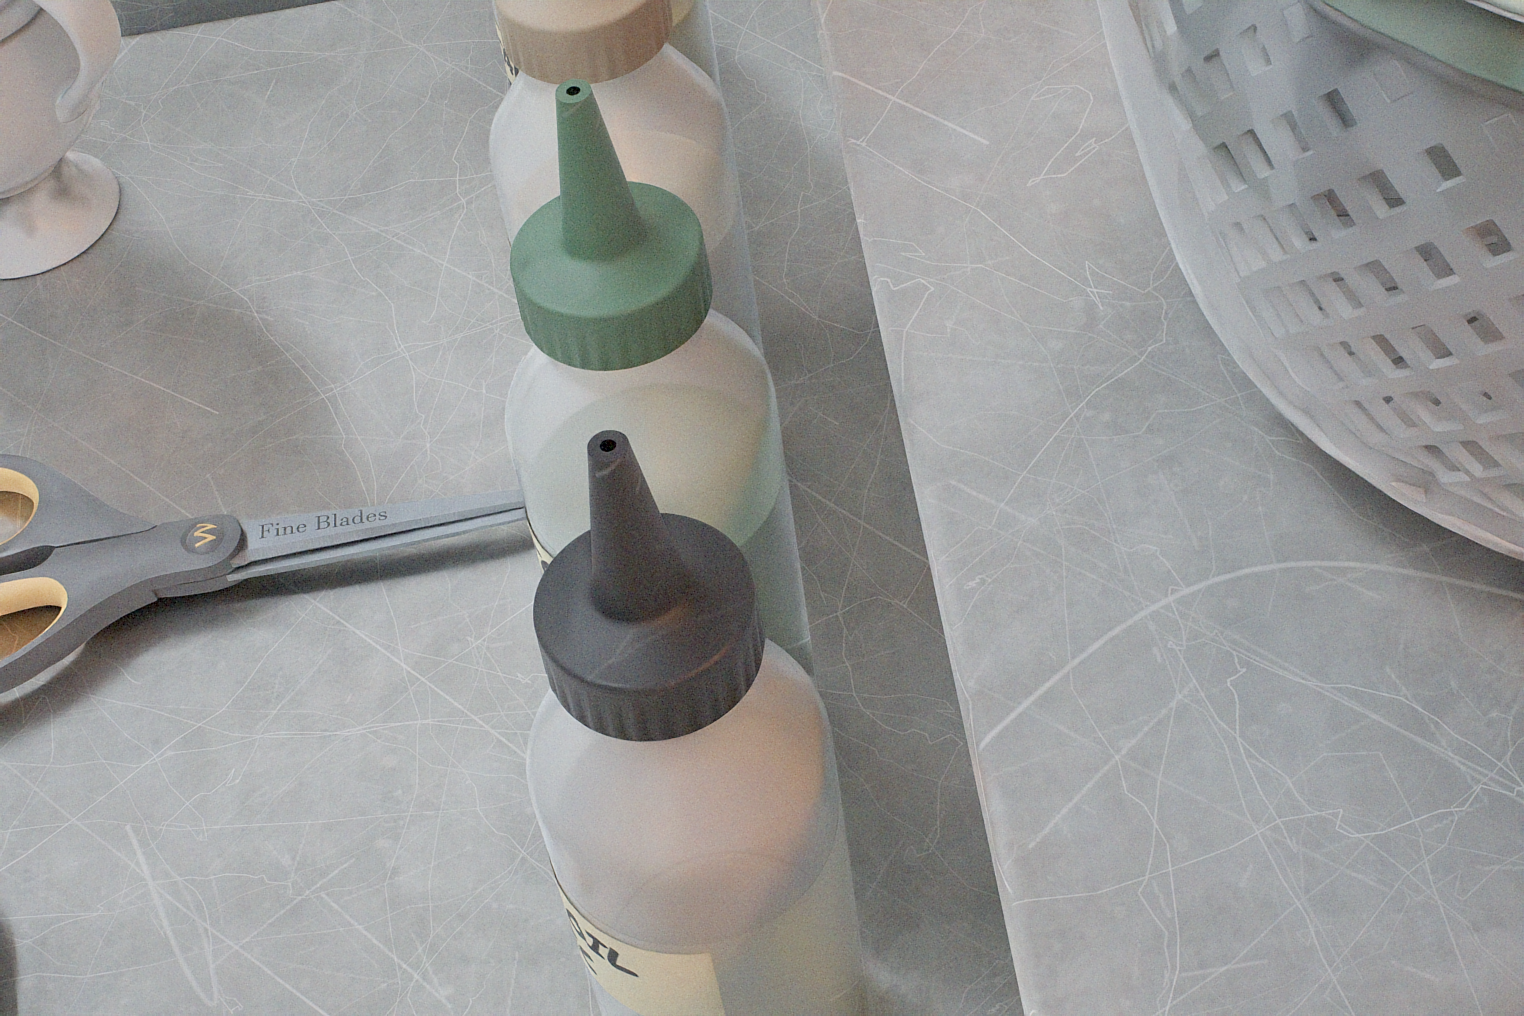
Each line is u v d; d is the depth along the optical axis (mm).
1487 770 379
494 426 674
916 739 589
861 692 600
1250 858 373
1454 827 372
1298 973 359
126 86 797
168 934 574
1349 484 420
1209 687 395
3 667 617
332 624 633
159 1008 561
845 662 607
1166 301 455
